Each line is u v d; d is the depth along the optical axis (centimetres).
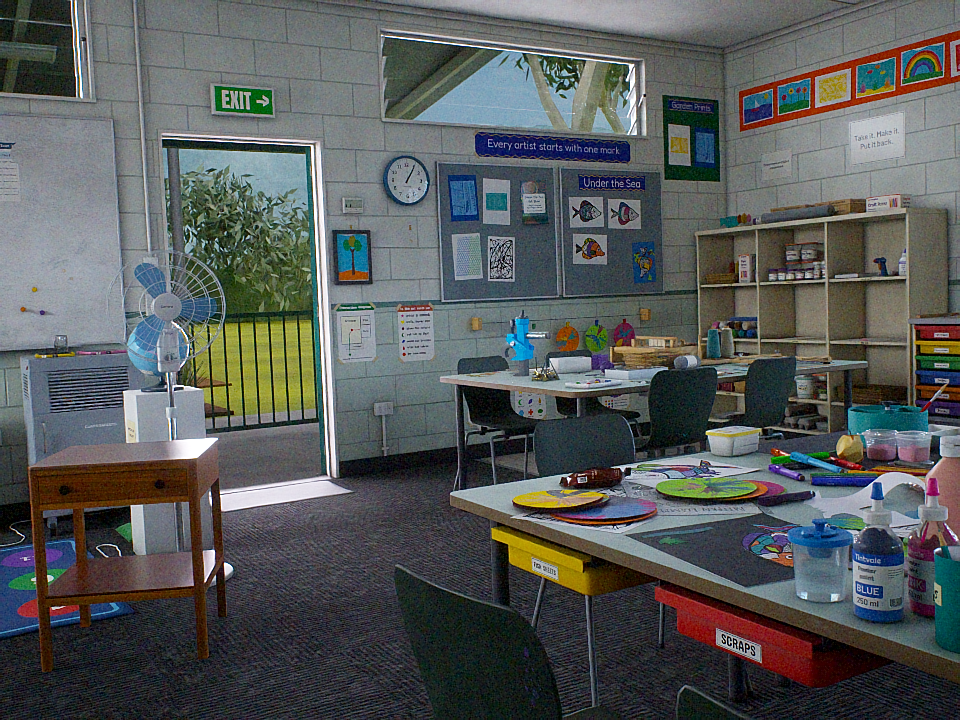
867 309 637.0
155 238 525.7
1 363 489.2
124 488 285.6
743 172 725.2
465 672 121.9
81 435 460.7
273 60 555.8
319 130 571.5
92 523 485.2
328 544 424.4
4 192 486.1
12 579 385.9
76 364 458.5
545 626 308.6
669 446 393.4
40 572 284.1
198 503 289.2
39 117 493.1
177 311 358.3
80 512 323.1
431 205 611.3
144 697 264.4
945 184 584.5
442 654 125.8
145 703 260.3
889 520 120.5
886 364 627.2
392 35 600.0
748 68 714.2
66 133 499.8
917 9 592.9
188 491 287.9
